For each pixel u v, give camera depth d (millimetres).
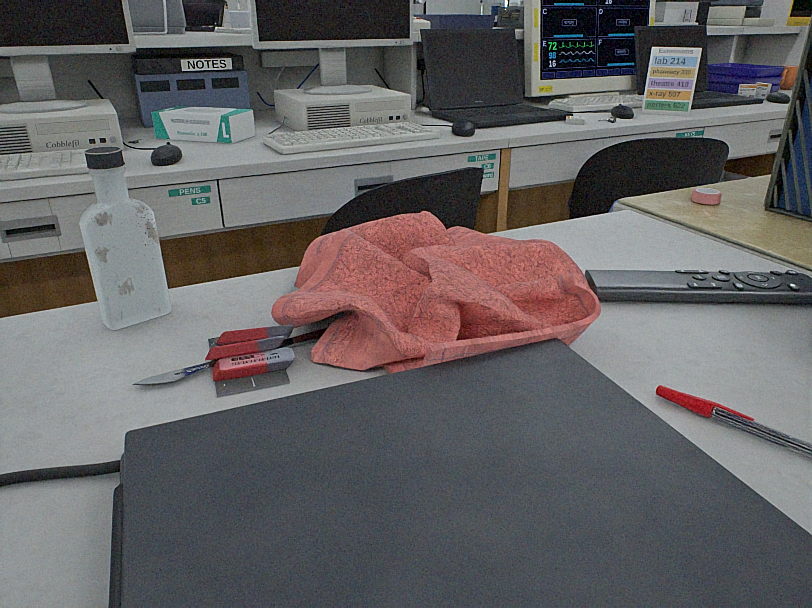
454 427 300
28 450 328
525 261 495
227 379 386
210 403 368
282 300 419
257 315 474
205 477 268
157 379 385
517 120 1842
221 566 225
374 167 1539
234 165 1374
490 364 353
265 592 215
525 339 372
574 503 253
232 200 1412
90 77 1876
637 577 220
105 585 251
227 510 250
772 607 209
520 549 232
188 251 1971
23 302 1812
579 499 256
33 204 1237
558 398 322
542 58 2168
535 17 2116
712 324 460
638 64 2315
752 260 578
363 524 243
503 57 2086
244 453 282
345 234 467
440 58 1973
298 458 279
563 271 499
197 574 222
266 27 1671
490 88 2069
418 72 2331
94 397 373
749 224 661
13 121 1384
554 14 2145
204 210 1393
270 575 221
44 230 1278
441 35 1970
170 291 514
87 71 1866
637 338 441
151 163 1387
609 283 493
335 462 276
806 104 654
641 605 210
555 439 291
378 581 219
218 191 1544
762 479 308
